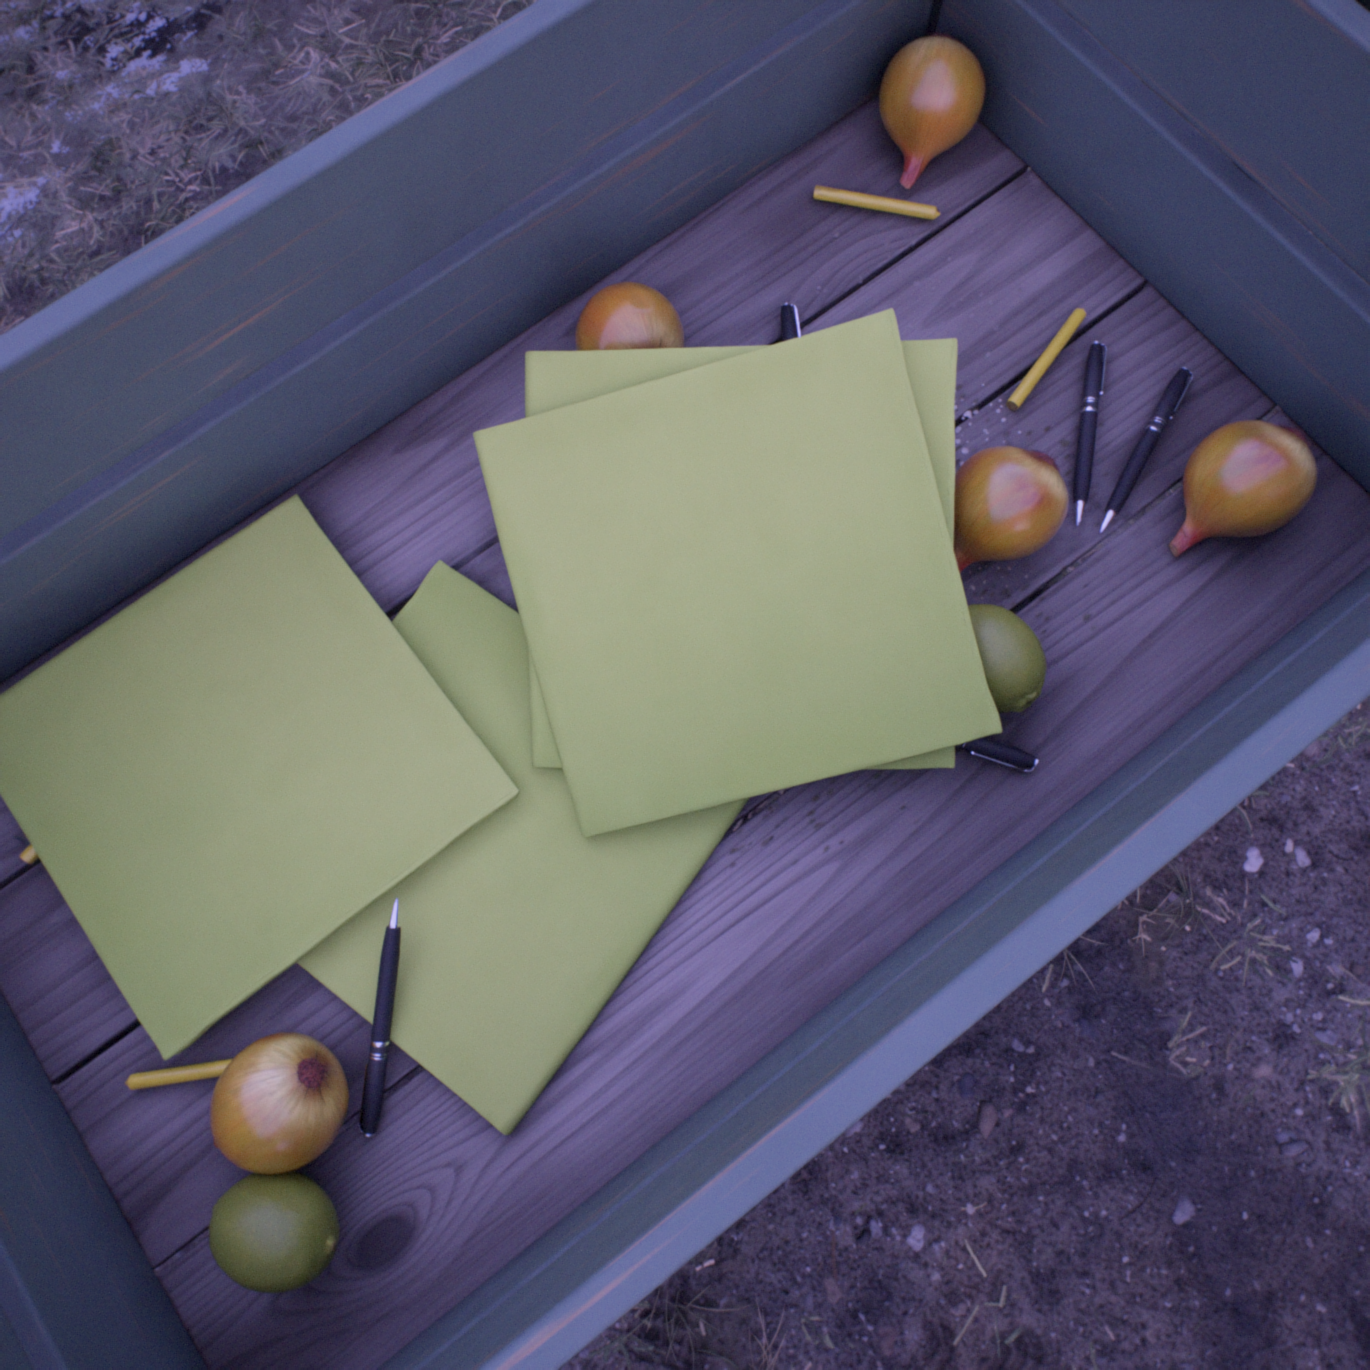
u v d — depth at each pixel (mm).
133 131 1179
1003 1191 866
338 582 659
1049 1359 833
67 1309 507
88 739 636
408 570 687
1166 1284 844
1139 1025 895
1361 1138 866
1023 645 596
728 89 656
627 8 551
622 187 667
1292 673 488
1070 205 735
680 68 613
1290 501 612
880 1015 444
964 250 733
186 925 605
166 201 1153
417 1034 600
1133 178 673
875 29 702
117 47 1211
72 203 1157
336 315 598
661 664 606
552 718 614
